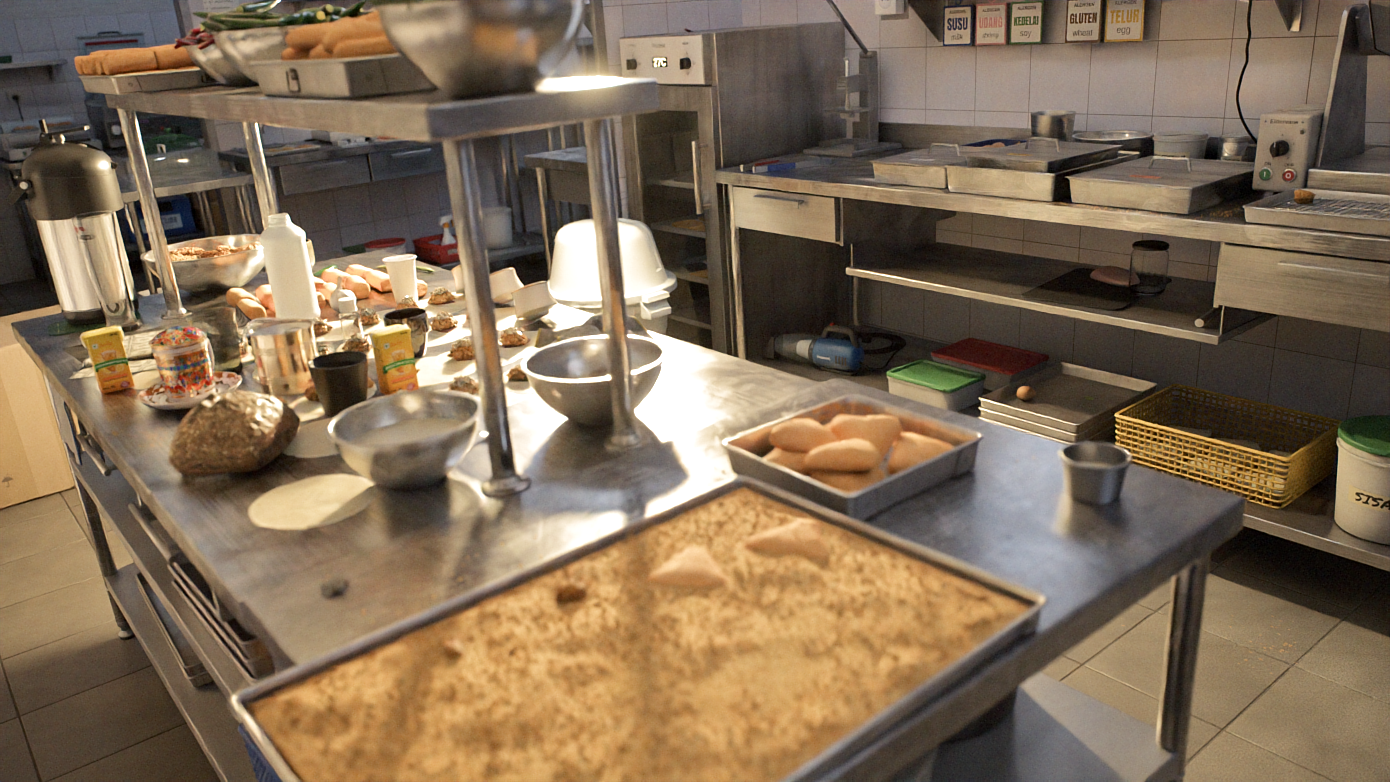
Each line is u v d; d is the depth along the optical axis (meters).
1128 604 1.014
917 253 3.247
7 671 2.517
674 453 1.357
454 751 0.794
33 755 2.208
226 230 5.372
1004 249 3.442
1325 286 2.074
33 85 6.781
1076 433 2.708
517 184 6.239
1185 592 1.169
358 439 1.387
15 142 6.417
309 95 1.333
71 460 2.429
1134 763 1.227
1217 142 2.793
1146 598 2.474
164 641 2.254
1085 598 0.971
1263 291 2.170
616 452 1.411
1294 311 2.132
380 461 1.275
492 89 1.130
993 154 2.687
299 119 1.327
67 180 2.153
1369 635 2.278
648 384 1.476
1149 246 2.566
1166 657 1.214
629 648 0.900
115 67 1.877
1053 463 1.250
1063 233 3.257
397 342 1.674
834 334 3.864
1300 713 2.056
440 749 0.794
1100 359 3.275
